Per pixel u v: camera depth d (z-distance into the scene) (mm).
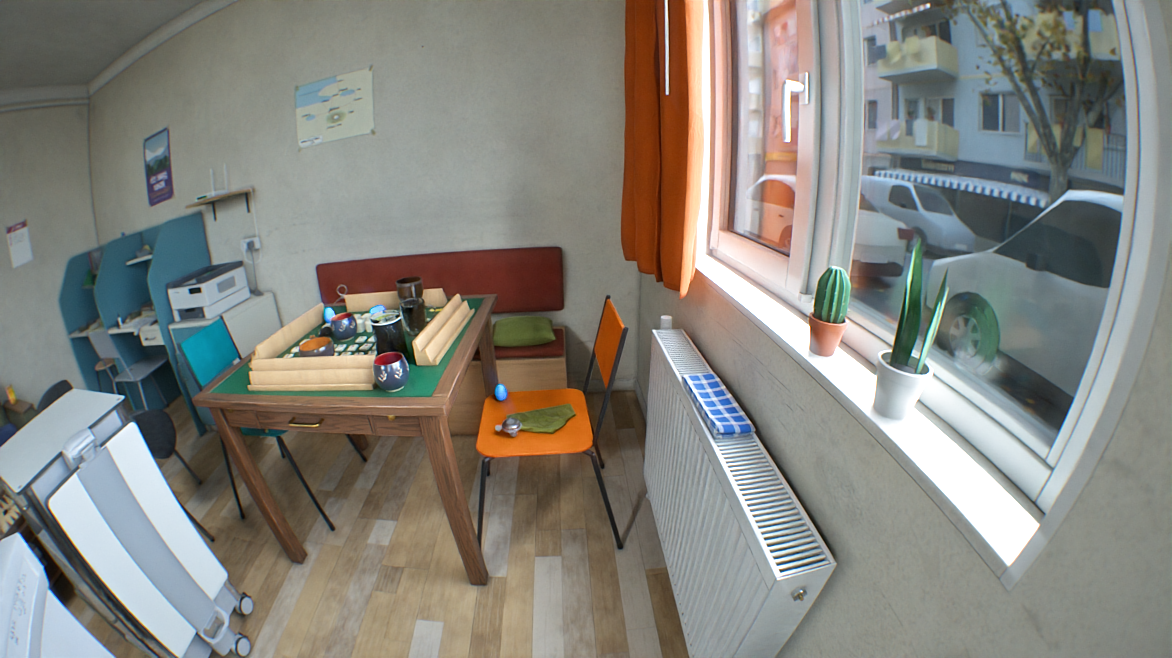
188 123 1525
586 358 2336
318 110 1671
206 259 1841
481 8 1575
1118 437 125
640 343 2265
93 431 462
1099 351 199
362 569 1186
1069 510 161
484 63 1694
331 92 1645
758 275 1058
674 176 954
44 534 306
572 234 2065
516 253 2018
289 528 1124
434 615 1061
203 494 1335
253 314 1819
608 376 1199
